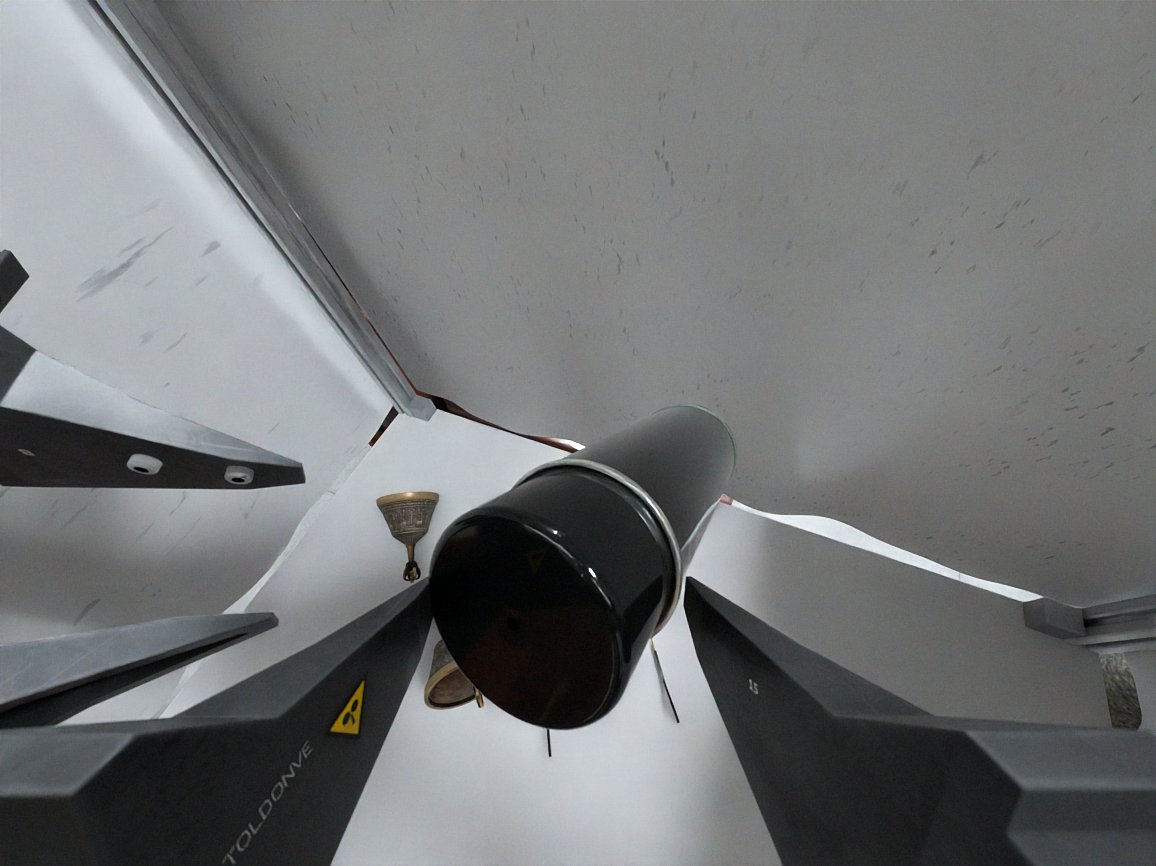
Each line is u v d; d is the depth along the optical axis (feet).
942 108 0.575
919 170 0.636
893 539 1.492
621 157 0.794
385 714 0.300
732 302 0.984
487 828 1.216
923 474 1.198
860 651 1.357
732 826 1.163
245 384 1.445
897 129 0.614
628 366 1.273
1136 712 1.747
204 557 1.485
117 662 0.256
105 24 0.897
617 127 0.755
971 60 0.530
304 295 1.575
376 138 0.996
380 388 1.964
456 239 1.157
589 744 1.299
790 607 1.450
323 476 1.879
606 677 0.295
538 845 1.184
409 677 0.333
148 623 0.272
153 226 1.118
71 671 0.244
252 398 1.481
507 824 1.216
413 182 1.054
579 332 1.267
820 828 0.219
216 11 0.923
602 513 0.343
